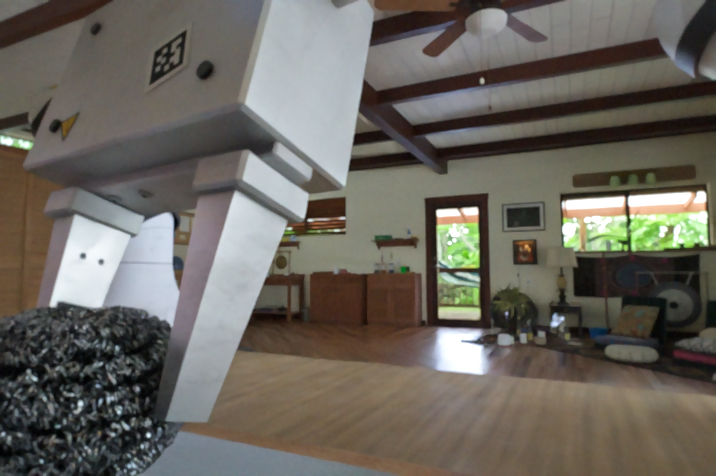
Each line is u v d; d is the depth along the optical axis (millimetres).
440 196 7367
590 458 308
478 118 5364
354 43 176
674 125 5526
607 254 6301
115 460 122
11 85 4488
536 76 3976
